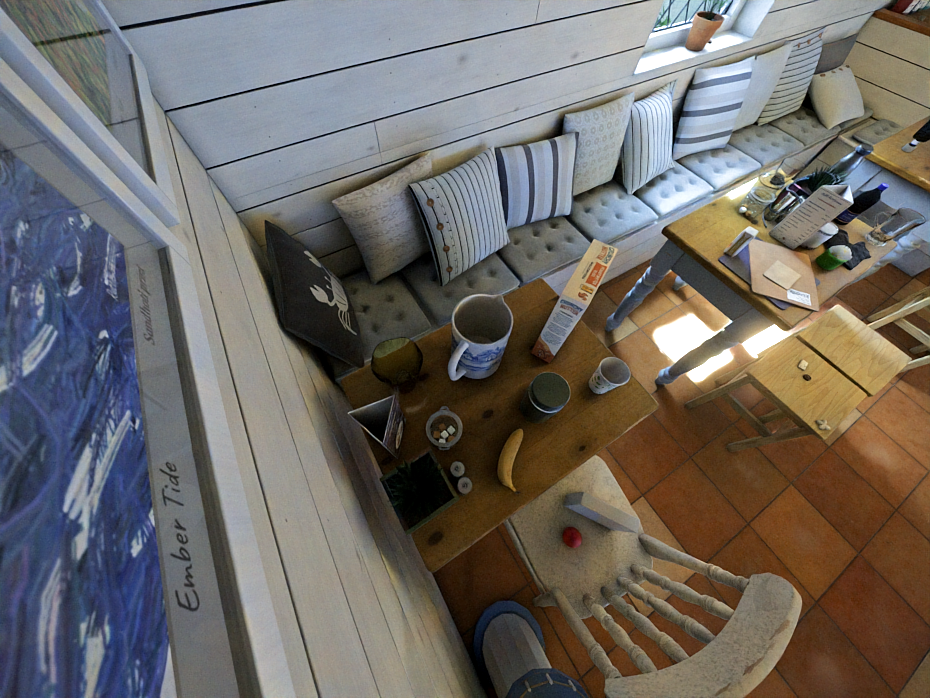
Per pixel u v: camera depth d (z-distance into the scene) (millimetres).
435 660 717
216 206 812
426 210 1176
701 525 1413
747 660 572
